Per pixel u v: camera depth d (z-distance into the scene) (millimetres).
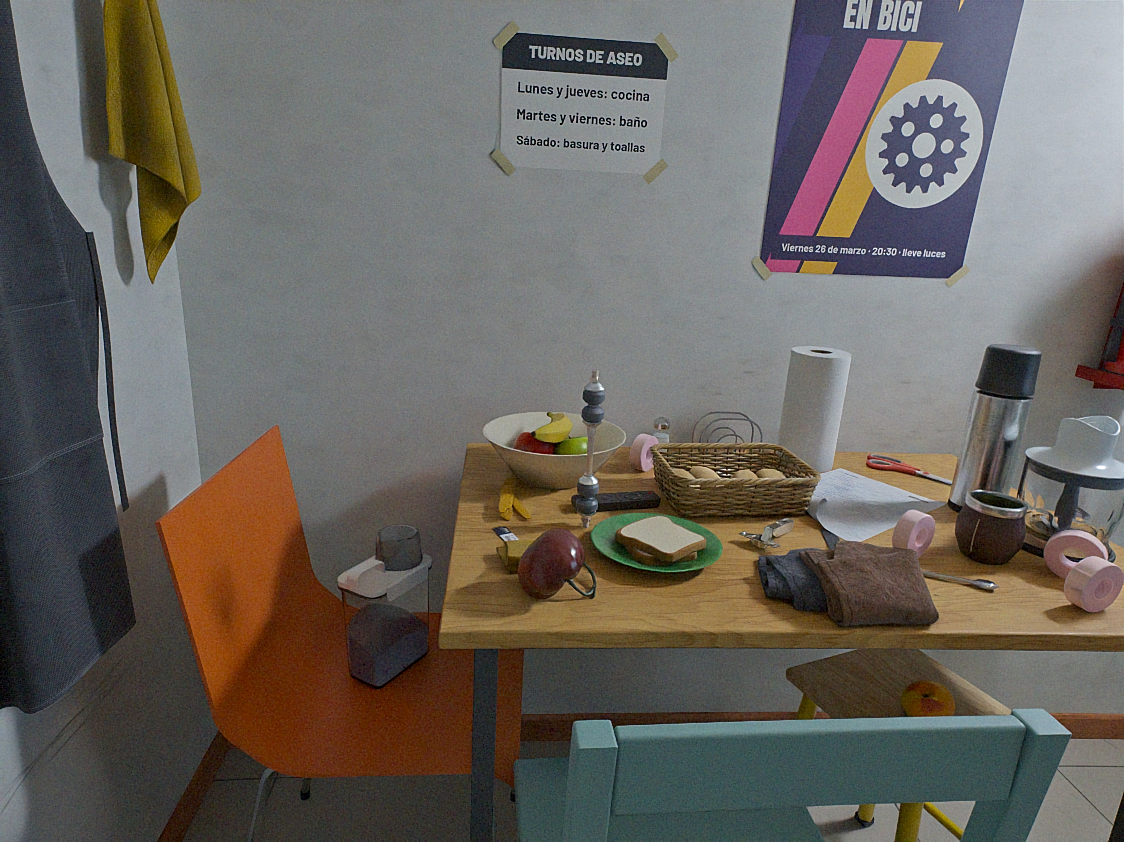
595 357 1460
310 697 1153
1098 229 1471
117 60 1048
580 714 1710
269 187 1316
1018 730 558
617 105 1323
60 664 847
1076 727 1832
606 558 1014
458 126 1312
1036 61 1366
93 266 977
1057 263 1484
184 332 1375
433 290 1394
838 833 1513
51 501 848
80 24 1039
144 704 1267
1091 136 1415
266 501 1209
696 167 1368
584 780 519
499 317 1420
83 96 1045
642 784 532
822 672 1287
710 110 1340
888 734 545
